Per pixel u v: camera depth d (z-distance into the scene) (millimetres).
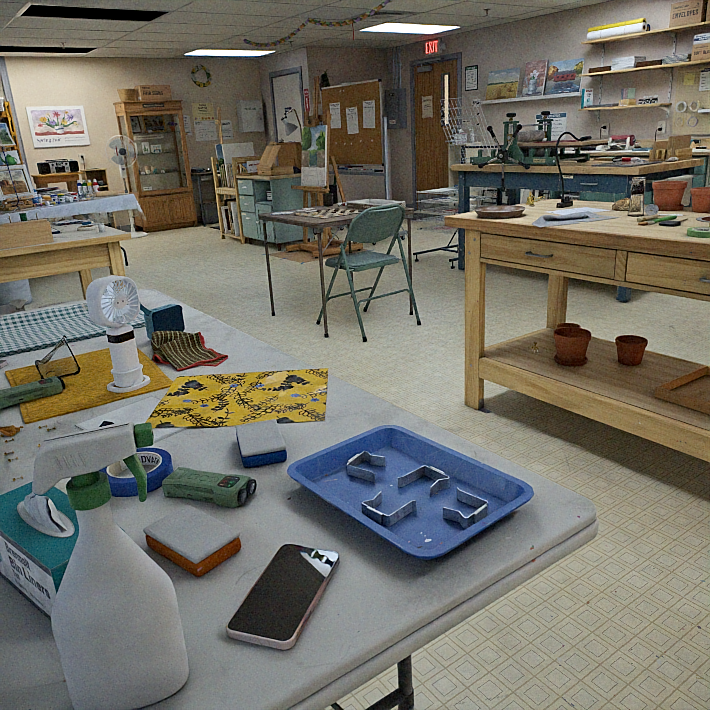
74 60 8368
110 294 1286
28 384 1320
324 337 4023
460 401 2982
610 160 4747
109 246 3172
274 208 6895
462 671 1513
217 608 704
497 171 4954
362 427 1111
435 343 3793
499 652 1561
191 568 752
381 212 3767
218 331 1709
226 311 4756
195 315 1877
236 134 9881
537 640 1590
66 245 3019
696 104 6074
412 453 992
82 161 8698
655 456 2407
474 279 2701
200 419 1168
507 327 4009
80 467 514
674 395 2250
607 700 1416
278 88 9509
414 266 5906
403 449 1007
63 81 8353
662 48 6232
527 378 2589
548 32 7199
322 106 7617
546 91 7321
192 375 1402
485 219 2531
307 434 1097
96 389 1342
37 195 5902
